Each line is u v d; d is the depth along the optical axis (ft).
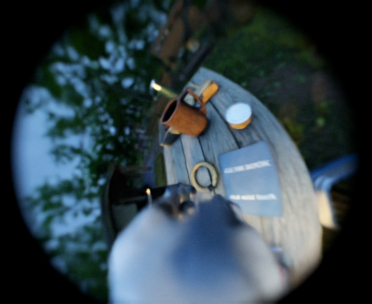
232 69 2.297
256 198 0.408
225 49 2.283
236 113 0.529
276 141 0.359
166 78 5.108
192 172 1.020
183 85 6.031
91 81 13.270
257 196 0.406
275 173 0.332
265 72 1.237
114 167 9.117
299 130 0.836
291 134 1.042
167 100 7.417
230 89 0.657
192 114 0.682
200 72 1.106
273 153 0.377
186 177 1.223
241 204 0.491
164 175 5.032
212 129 0.882
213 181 0.738
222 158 0.712
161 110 8.585
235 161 0.602
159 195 0.831
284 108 1.100
